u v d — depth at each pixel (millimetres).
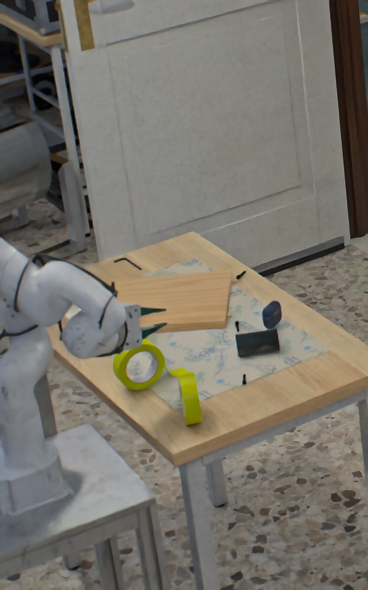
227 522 4093
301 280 5289
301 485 4217
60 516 3063
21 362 3039
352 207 5503
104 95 4796
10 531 3031
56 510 3082
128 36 4779
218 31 4949
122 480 3158
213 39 4947
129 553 4006
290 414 3141
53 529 3026
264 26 5033
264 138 5165
